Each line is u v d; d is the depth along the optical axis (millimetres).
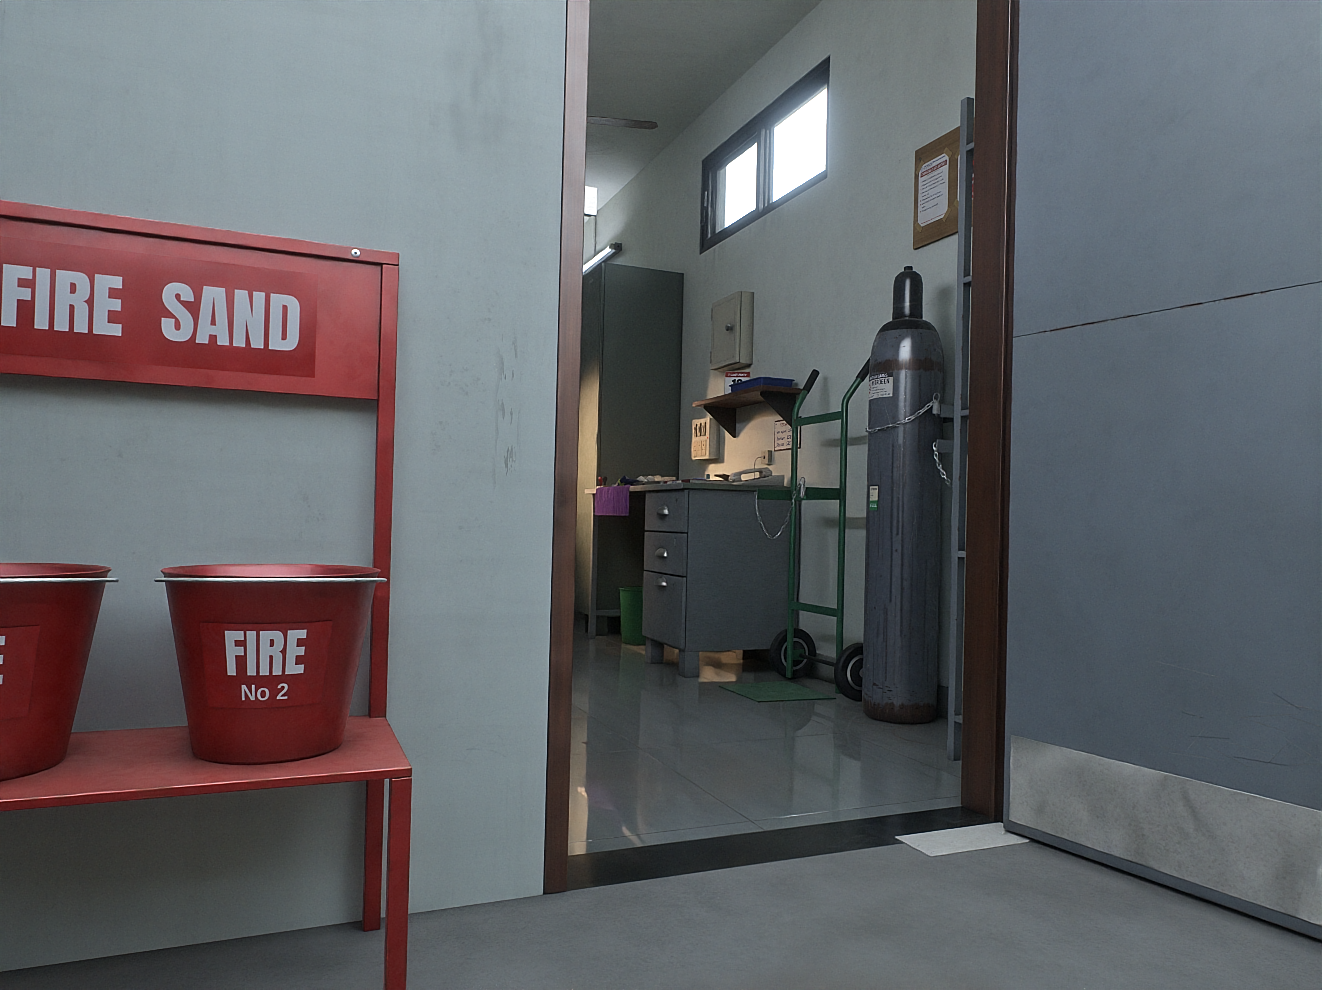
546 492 1472
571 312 1485
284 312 1288
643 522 4803
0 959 1185
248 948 1264
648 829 1789
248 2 1302
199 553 1276
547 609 1472
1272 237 1435
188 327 1241
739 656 4041
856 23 3469
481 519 1431
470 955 1260
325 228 1342
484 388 1433
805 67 3804
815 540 3633
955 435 2392
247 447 1300
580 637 4633
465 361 1422
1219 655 1485
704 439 4465
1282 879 1398
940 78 3012
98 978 1174
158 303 1227
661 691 3230
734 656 4111
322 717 1104
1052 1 1779
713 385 4530
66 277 1186
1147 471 1594
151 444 1253
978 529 1965
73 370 1189
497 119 1442
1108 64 1677
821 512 3599
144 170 1251
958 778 2207
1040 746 1755
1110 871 1628
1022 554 1802
